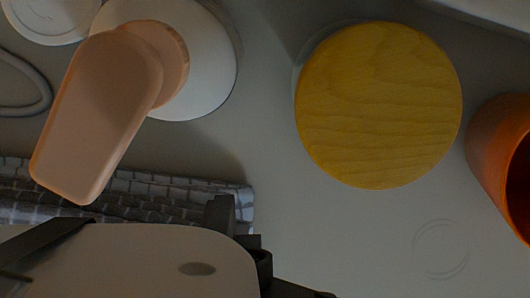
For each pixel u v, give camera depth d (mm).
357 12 412
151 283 106
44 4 332
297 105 327
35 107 418
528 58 415
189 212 381
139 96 216
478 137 388
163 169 430
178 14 300
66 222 130
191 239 124
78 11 332
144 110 218
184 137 426
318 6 412
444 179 429
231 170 429
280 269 440
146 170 430
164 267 112
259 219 435
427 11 411
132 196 391
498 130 357
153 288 104
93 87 215
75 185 221
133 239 124
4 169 403
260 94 421
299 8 412
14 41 417
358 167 331
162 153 428
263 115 423
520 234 331
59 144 219
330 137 329
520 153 422
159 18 293
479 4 322
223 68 309
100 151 219
